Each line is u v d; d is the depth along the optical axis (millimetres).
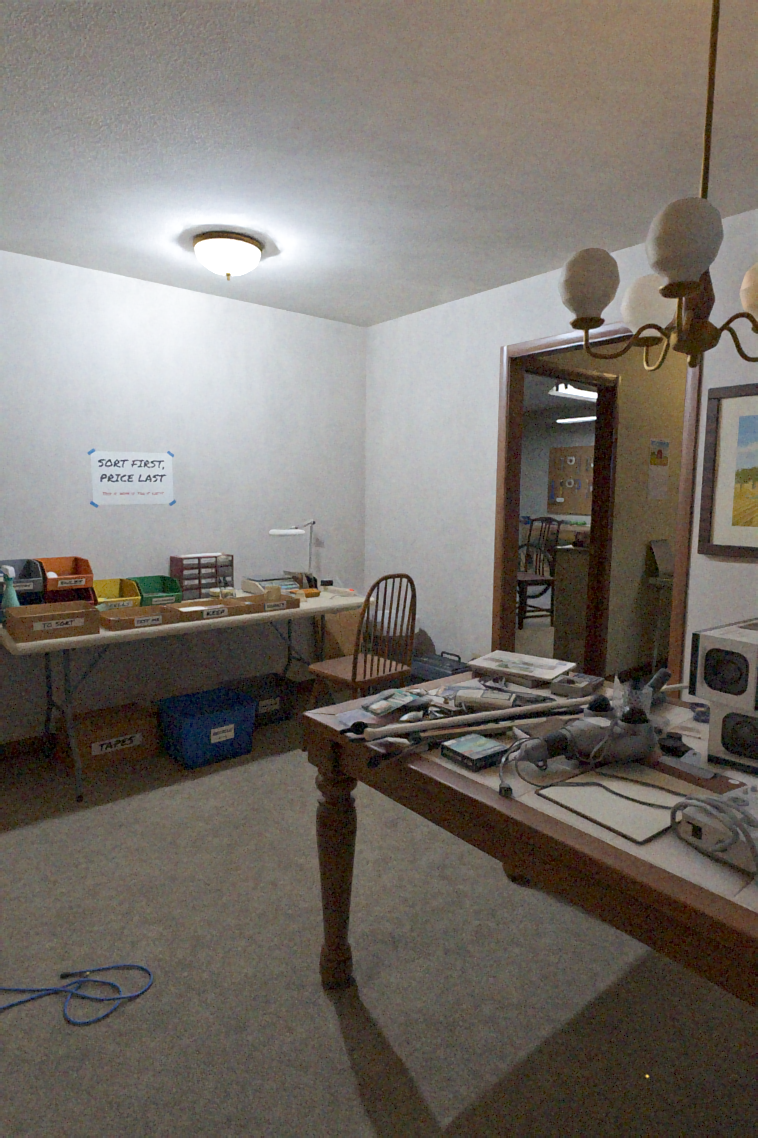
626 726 1350
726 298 2594
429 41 1582
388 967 1836
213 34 1565
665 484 4737
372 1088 1463
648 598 4746
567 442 9540
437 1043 1583
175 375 3569
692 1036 1611
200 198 2447
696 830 1059
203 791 2897
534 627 6473
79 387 3266
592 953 1898
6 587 2759
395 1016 1664
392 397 4198
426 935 1967
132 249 2975
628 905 1037
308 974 1804
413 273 3267
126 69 1698
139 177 2287
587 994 1741
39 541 3217
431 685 1959
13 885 2199
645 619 4747
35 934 1958
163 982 1769
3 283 3017
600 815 1163
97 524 3384
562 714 1646
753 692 1318
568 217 2586
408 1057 1543
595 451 4329
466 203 2469
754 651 1312
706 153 1263
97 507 3374
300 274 3298
